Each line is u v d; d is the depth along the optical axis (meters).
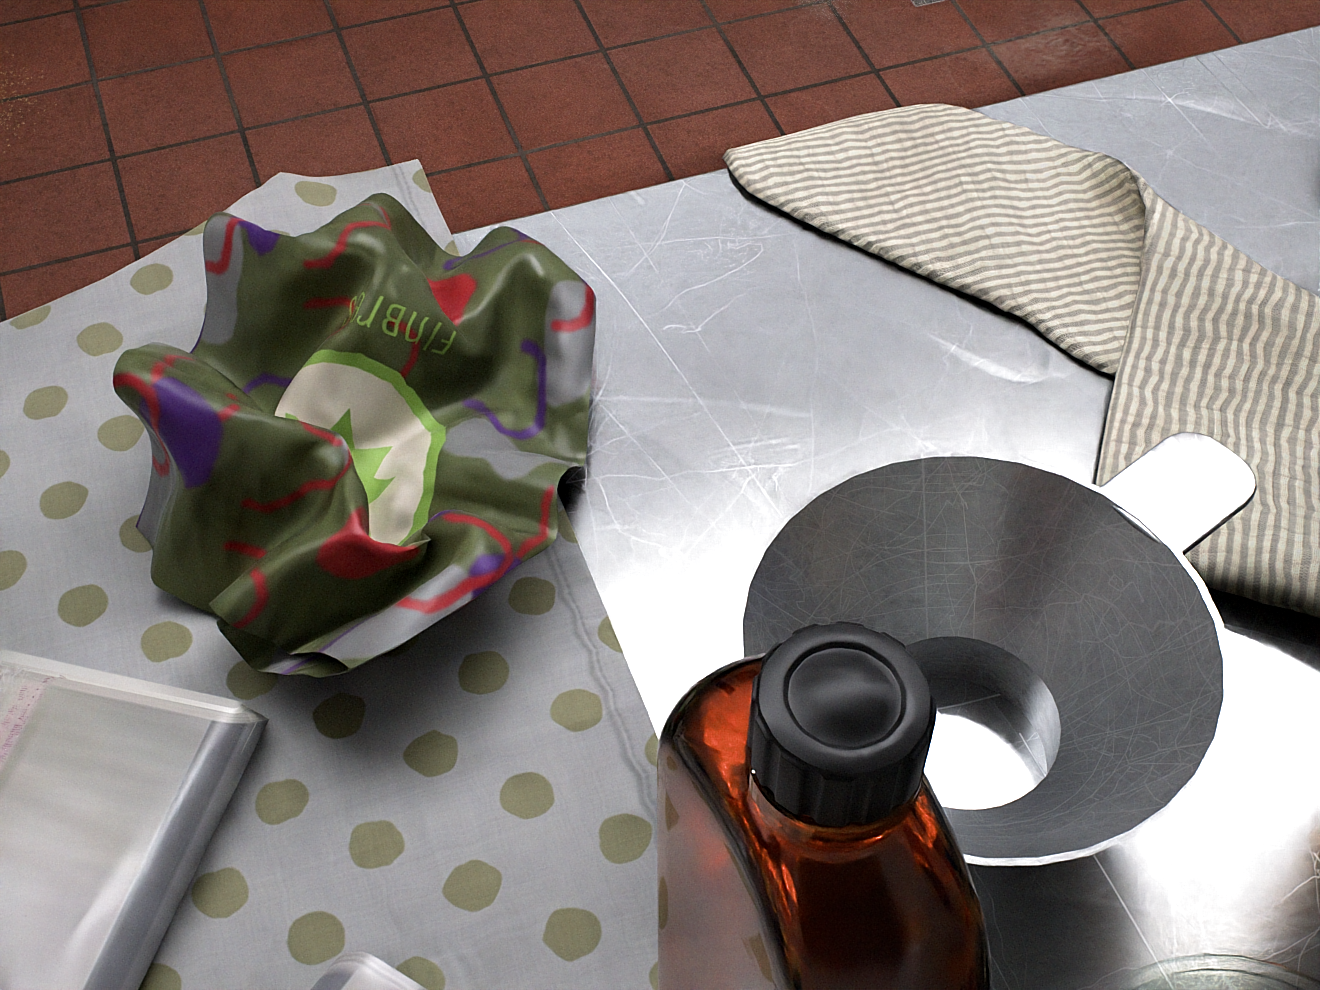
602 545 0.581
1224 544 0.559
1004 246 0.657
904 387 0.624
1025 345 0.637
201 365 0.574
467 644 0.555
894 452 0.606
